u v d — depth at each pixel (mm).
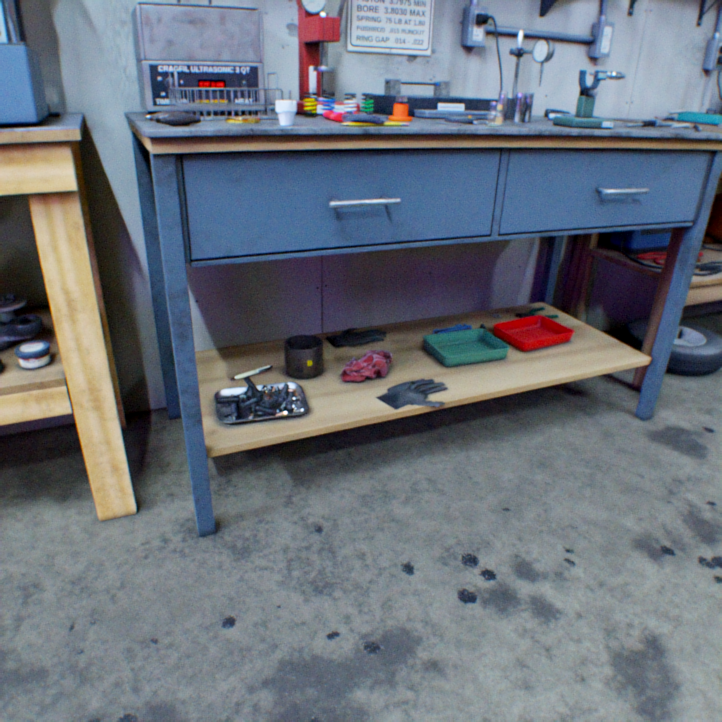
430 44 1680
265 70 1538
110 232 1557
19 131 926
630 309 2544
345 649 1080
